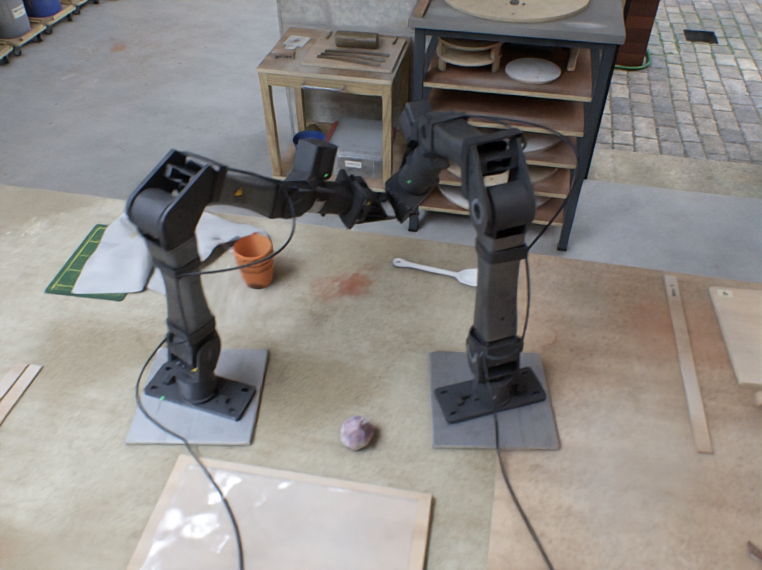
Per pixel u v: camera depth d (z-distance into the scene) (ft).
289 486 3.411
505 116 7.993
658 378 3.984
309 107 10.309
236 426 3.694
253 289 4.564
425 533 3.226
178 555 3.145
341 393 3.902
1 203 5.315
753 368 3.988
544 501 3.392
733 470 3.522
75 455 3.595
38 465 3.550
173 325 3.485
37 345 4.186
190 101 12.004
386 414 3.790
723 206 9.612
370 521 3.269
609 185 10.014
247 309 4.420
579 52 8.287
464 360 4.047
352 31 8.608
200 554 3.149
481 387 3.674
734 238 9.067
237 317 4.365
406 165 4.054
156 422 3.459
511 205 3.023
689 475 3.501
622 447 3.628
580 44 7.008
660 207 9.598
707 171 10.292
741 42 13.901
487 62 7.673
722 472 3.513
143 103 11.953
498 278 3.304
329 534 3.220
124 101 12.011
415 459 3.572
